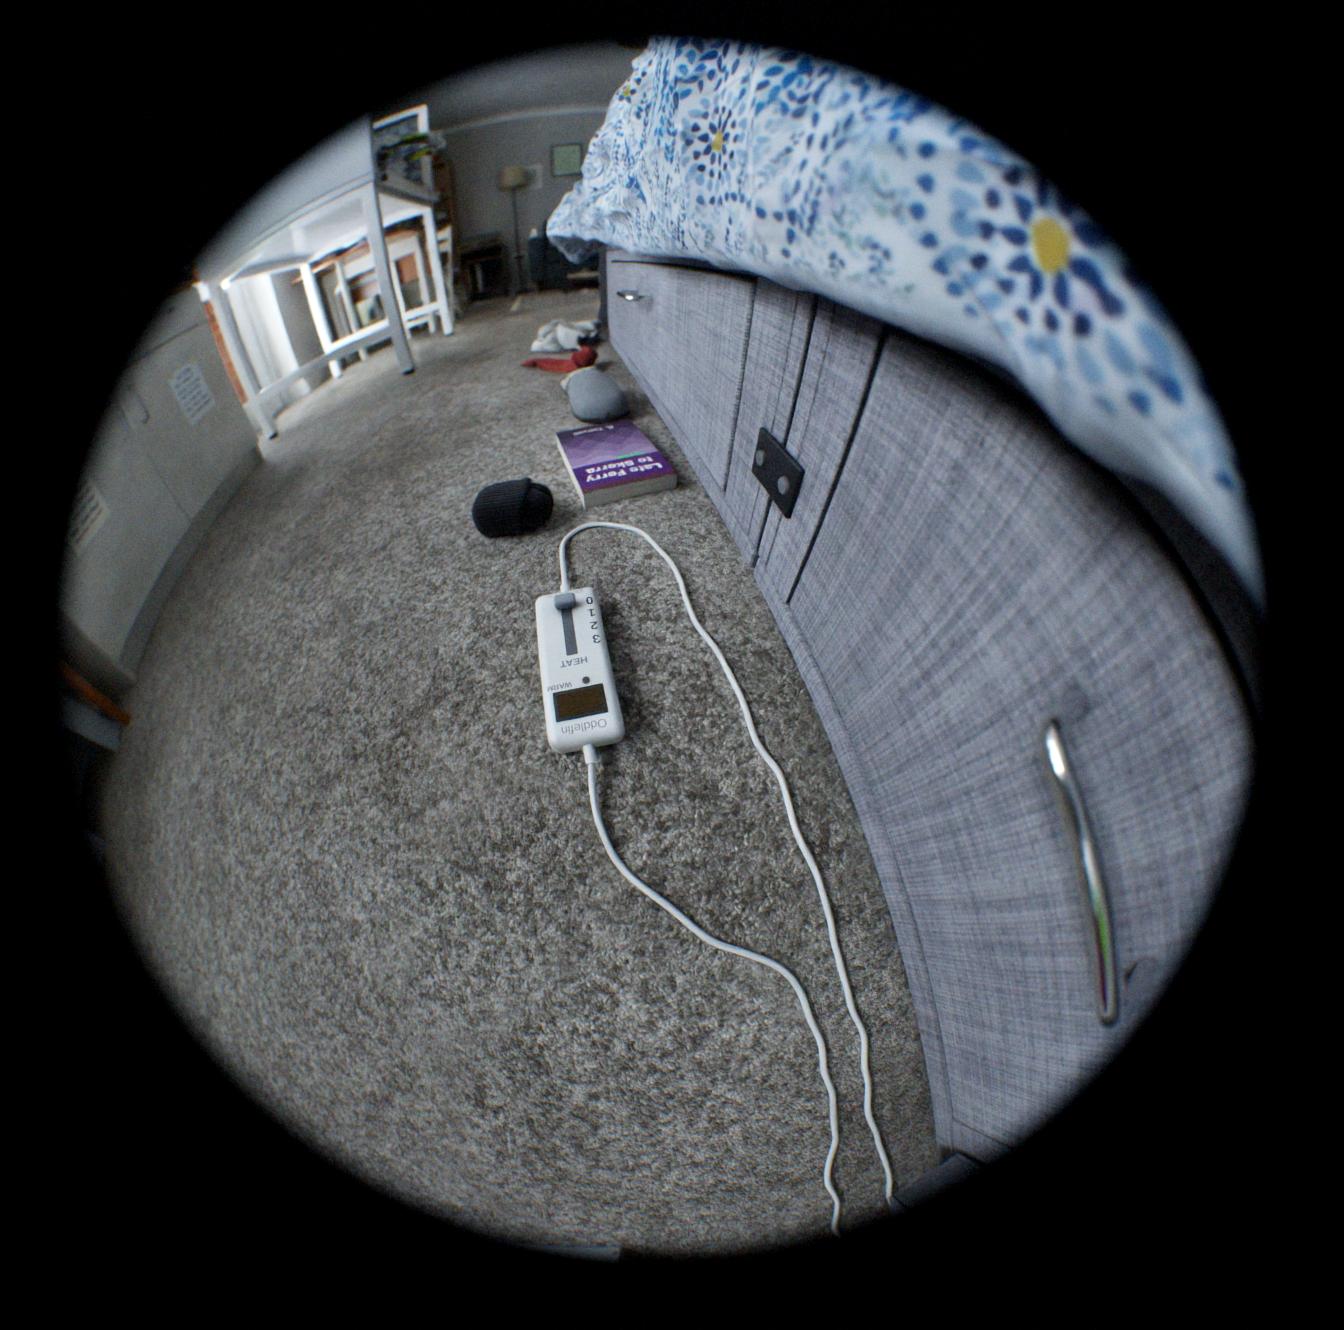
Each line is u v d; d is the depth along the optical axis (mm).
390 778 278
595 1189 84
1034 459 74
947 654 138
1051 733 67
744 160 72
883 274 65
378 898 219
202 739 258
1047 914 74
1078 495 62
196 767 235
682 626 374
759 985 205
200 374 324
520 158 1409
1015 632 100
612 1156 111
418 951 201
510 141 1183
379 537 450
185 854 170
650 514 465
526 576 405
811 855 257
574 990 201
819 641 248
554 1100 143
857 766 226
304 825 239
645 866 257
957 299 51
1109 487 51
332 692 318
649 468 484
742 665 352
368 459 598
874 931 222
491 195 1709
